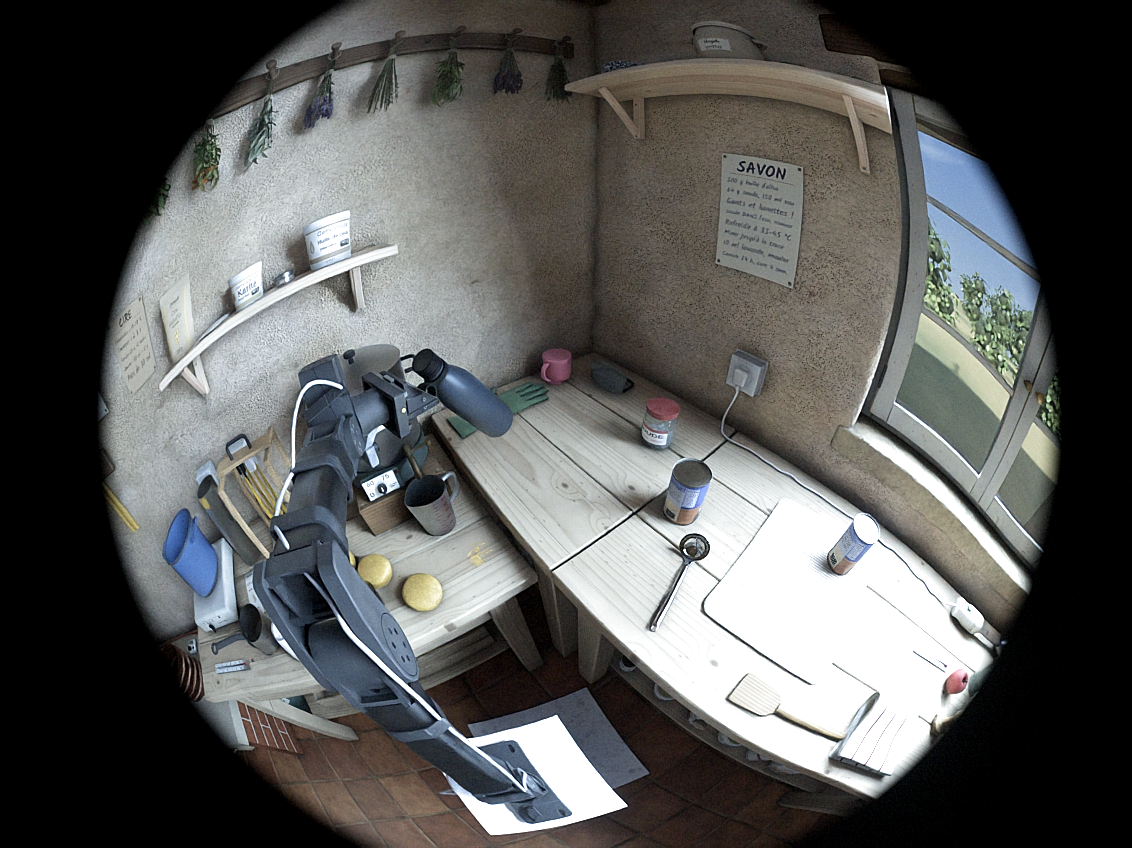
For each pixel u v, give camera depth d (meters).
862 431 0.613
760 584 0.513
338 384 0.338
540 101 0.643
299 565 0.145
